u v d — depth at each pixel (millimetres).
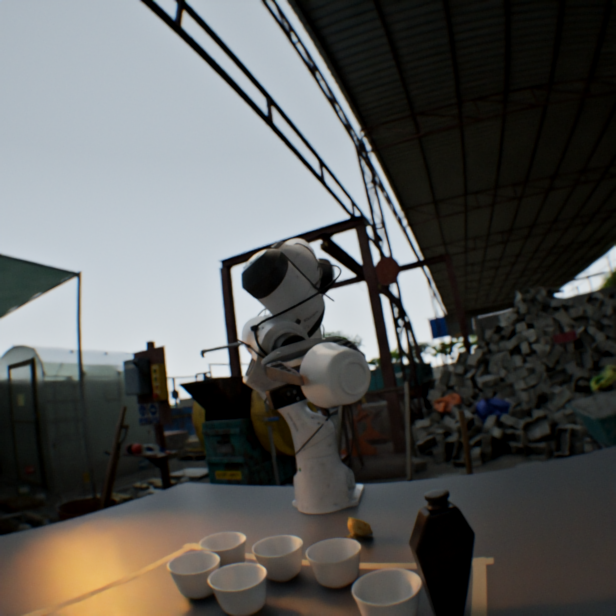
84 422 3216
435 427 4810
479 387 4593
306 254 873
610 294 4466
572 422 3041
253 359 592
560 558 371
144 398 2481
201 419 2315
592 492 532
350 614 380
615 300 4169
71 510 1754
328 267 1052
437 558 340
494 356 4490
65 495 3800
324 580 450
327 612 392
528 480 713
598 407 2321
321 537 660
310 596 440
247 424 2159
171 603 428
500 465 3149
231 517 839
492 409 3813
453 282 7893
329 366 416
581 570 321
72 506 1772
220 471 2123
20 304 4129
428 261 8265
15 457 4540
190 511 906
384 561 517
